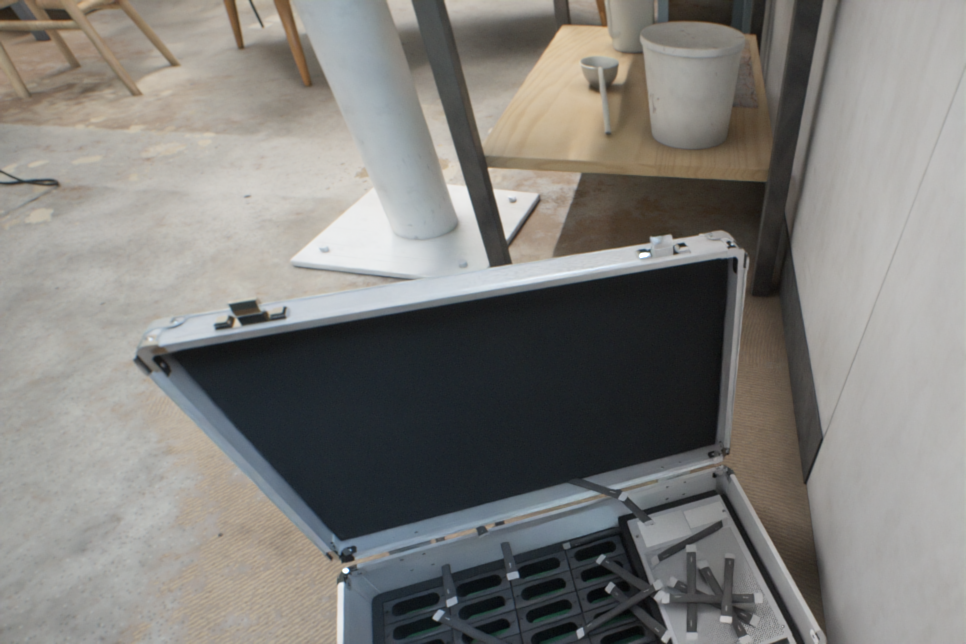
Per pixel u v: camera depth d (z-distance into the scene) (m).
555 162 0.870
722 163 0.876
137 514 0.683
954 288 0.352
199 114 1.491
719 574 0.587
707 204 1.259
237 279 1.009
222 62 1.766
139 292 0.974
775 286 1.054
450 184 1.279
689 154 0.894
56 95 1.542
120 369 0.847
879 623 0.455
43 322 0.913
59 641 0.581
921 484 0.387
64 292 0.966
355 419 0.448
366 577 0.557
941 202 0.377
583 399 0.519
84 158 1.297
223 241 1.089
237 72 1.711
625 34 1.201
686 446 0.626
